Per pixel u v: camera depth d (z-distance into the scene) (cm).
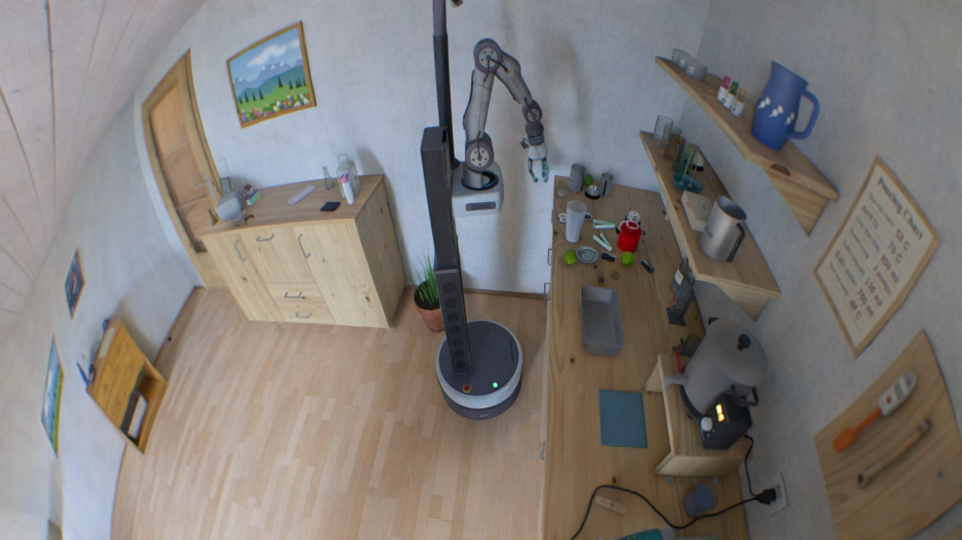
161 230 175.7
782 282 78.9
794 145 66.2
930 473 29.3
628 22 112.9
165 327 202.9
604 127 154.2
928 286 31.8
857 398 50.6
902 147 31.1
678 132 148.4
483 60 80.0
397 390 203.7
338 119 148.4
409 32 118.0
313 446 179.5
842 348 57.0
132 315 153.8
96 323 99.0
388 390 203.2
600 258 139.9
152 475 145.9
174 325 215.1
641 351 115.8
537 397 208.8
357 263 175.5
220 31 79.4
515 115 152.5
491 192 110.4
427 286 212.6
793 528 67.2
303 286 188.5
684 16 105.5
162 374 188.8
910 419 36.0
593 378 108.6
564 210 157.0
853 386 53.2
